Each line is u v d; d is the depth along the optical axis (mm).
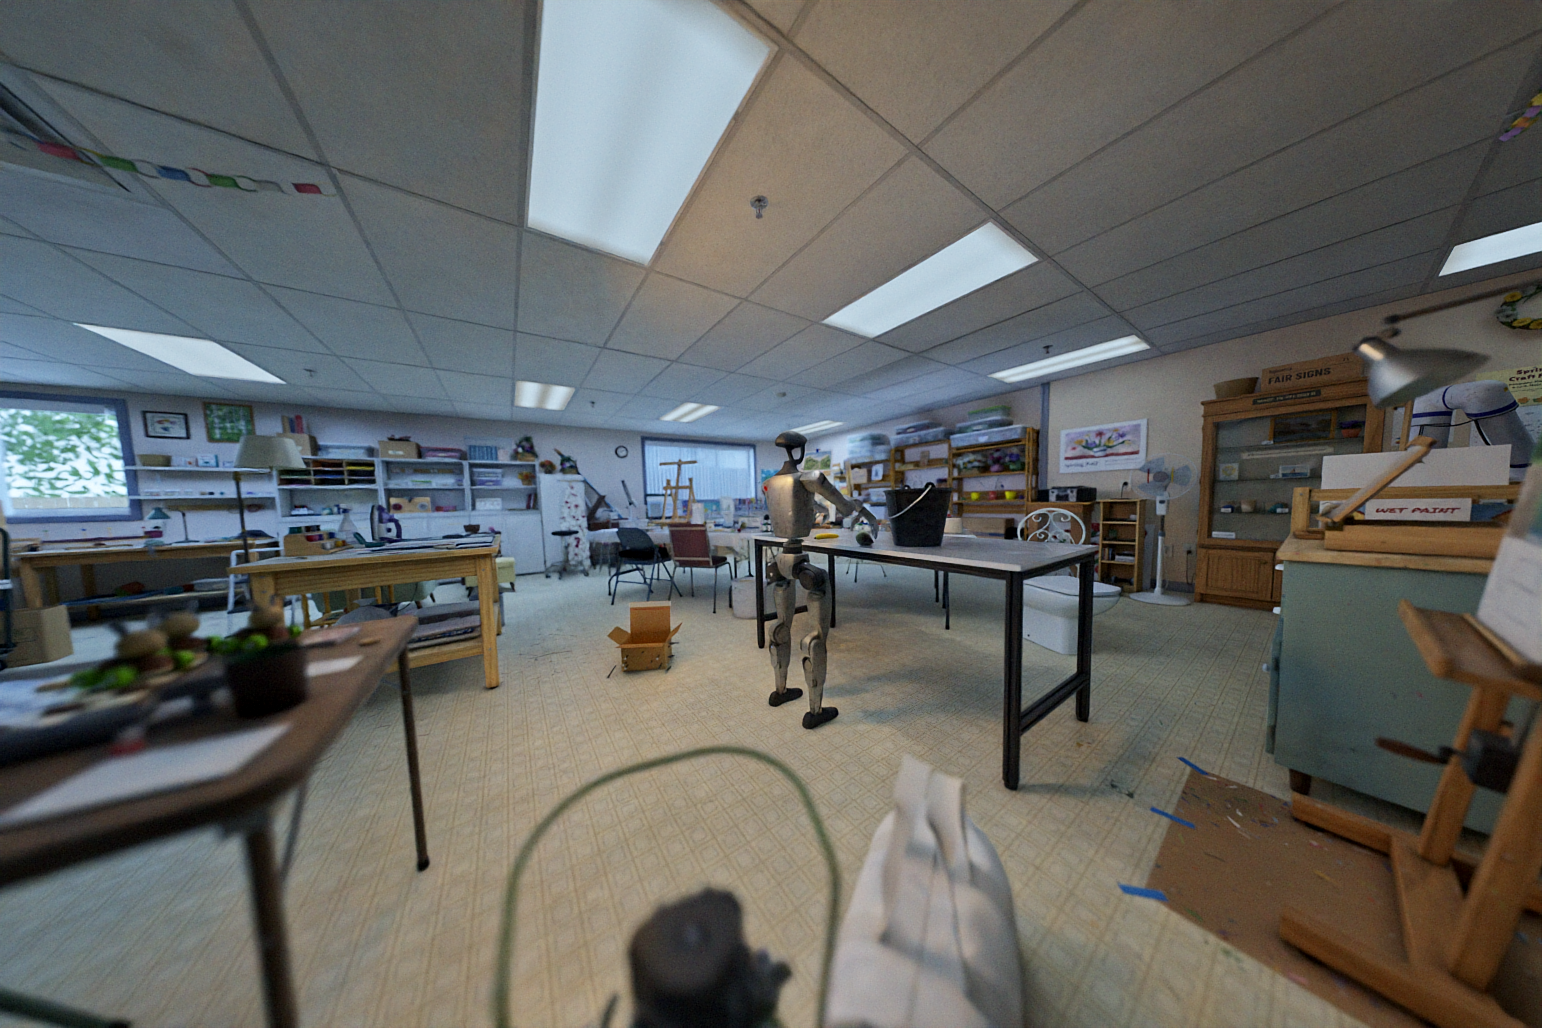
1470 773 761
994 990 595
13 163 1349
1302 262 2189
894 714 1725
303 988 791
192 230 1697
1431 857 908
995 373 4047
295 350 2968
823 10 998
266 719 526
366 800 1302
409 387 3943
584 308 2465
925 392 4701
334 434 4635
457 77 1128
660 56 1092
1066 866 1002
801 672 2171
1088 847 1053
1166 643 2431
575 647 2657
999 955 648
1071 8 1007
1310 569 1153
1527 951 793
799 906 922
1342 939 762
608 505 6363
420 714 1841
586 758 1485
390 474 4917
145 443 3897
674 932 347
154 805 375
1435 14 1043
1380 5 1021
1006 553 1438
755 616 3175
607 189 1546
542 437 5864
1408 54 1139
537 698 1963
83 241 1747
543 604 3857
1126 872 981
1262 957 795
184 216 1619
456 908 941
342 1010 754
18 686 650
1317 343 2952
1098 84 1196
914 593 3867
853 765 1403
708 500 7475
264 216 1629
